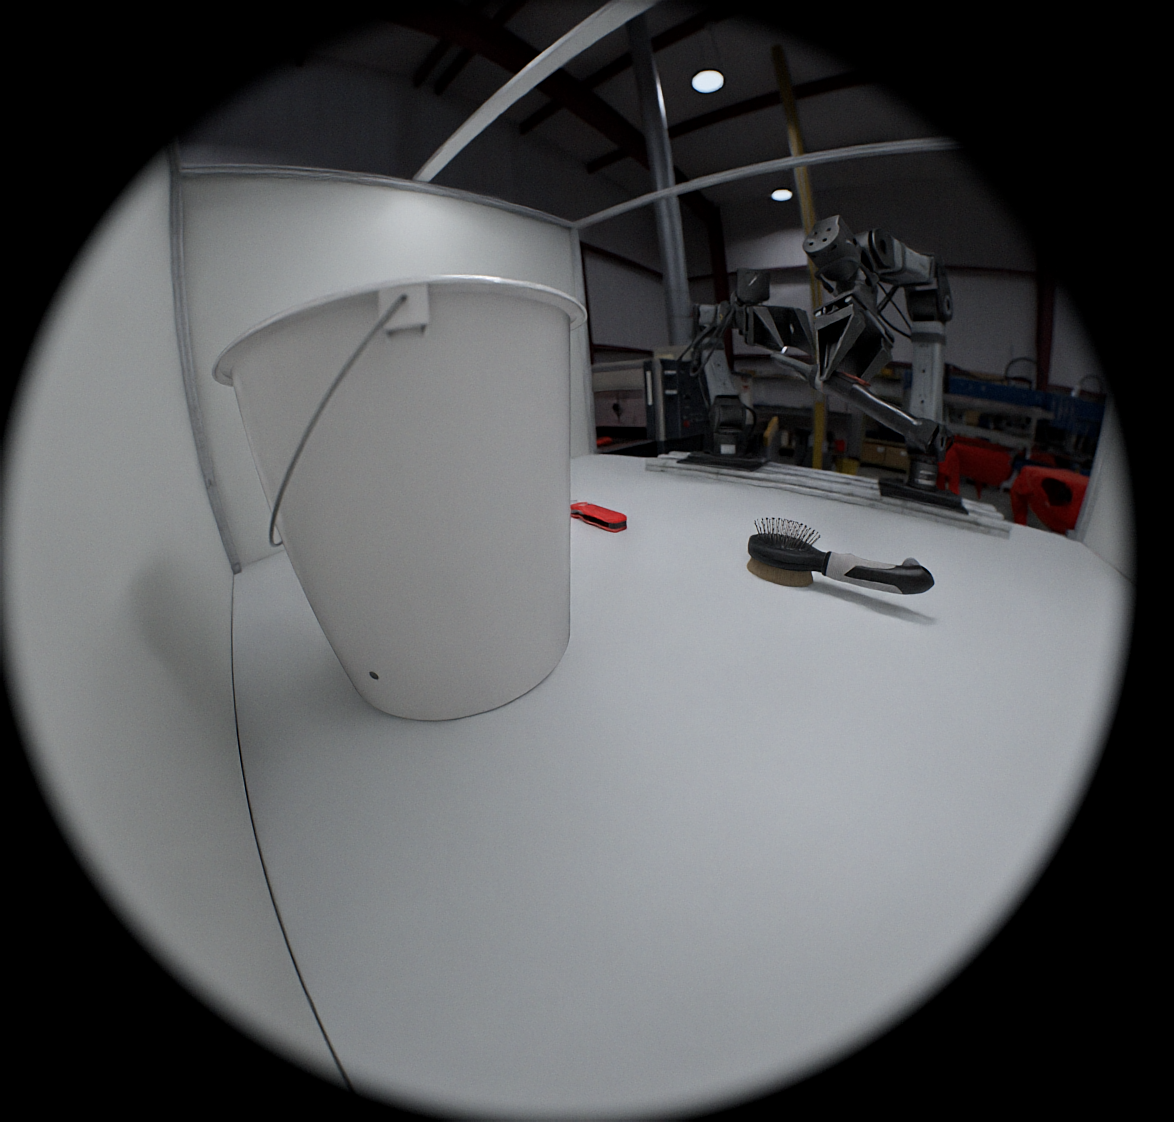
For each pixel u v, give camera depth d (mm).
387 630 208
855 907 96
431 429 167
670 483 824
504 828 171
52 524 68
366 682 239
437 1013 80
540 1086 56
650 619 350
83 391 97
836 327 342
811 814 149
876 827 128
